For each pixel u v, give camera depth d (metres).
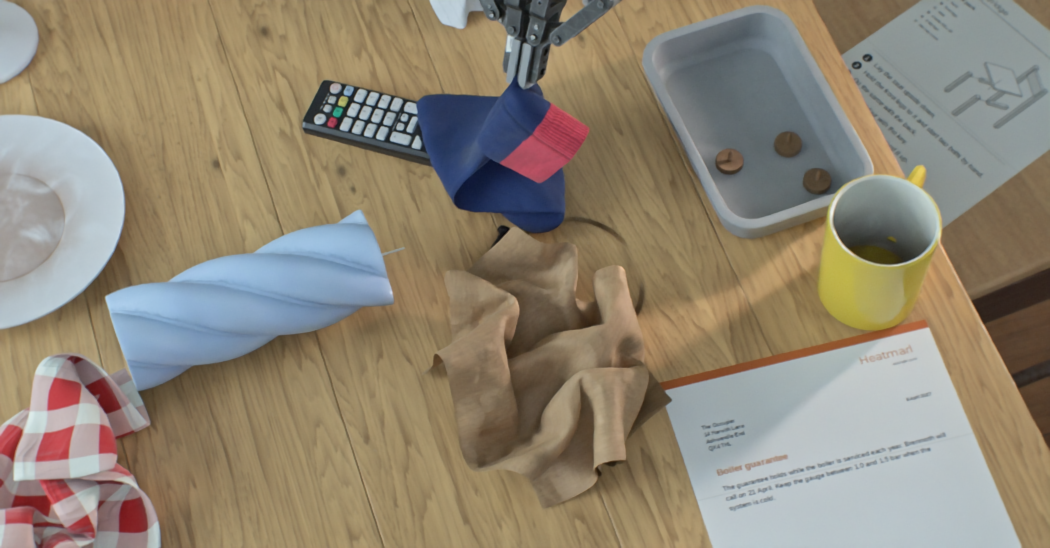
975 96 1.939
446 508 1.417
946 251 1.848
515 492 1.422
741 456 1.431
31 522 1.375
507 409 1.416
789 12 1.643
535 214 1.524
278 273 1.436
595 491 1.420
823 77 1.563
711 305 1.498
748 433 1.440
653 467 1.429
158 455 1.445
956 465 1.422
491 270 1.493
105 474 1.396
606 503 1.415
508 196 1.529
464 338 1.406
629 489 1.420
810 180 1.542
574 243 1.530
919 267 1.412
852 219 1.480
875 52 1.970
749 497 1.414
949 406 1.447
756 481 1.420
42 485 1.387
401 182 1.564
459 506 1.417
